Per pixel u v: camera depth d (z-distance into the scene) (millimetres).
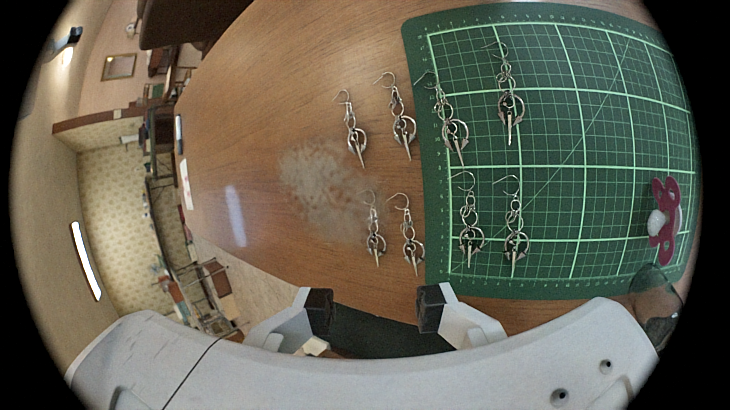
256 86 255
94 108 1780
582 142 86
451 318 74
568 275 100
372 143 178
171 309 3223
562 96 88
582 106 80
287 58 215
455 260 153
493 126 122
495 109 118
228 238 393
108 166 2285
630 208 64
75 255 1118
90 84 1519
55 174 772
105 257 2127
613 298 71
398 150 166
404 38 140
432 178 153
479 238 140
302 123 217
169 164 3484
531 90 100
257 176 282
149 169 1764
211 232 459
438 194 153
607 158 74
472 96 125
